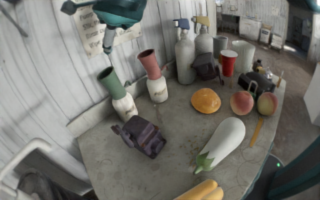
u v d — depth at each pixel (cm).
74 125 37.5
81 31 28.2
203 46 47.8
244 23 323.3
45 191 16.1
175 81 56.1
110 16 14.6
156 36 46.4
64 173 42.8
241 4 321.7
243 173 23.4
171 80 57.2
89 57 33.9
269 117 32.9
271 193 45.4
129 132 30.2
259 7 270.8
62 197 19.6
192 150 31.7
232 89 46.5
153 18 41.5
